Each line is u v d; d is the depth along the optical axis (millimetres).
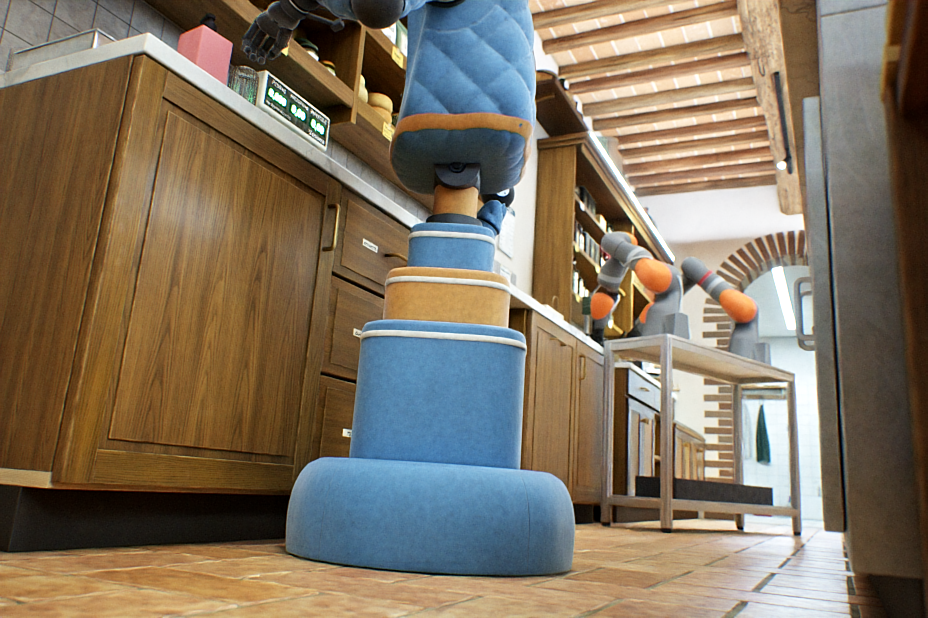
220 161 1495
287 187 1679
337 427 1807
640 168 6910
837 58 722
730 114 5954
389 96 3150
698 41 5024
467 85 1563
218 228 1481
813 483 10876
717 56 5190
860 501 623
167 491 1372
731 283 7027
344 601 918
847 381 649
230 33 2206
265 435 1576
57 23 1841
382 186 3169
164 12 2125
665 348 3596
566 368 3391
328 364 1791
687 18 4704
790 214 6935
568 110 4816
